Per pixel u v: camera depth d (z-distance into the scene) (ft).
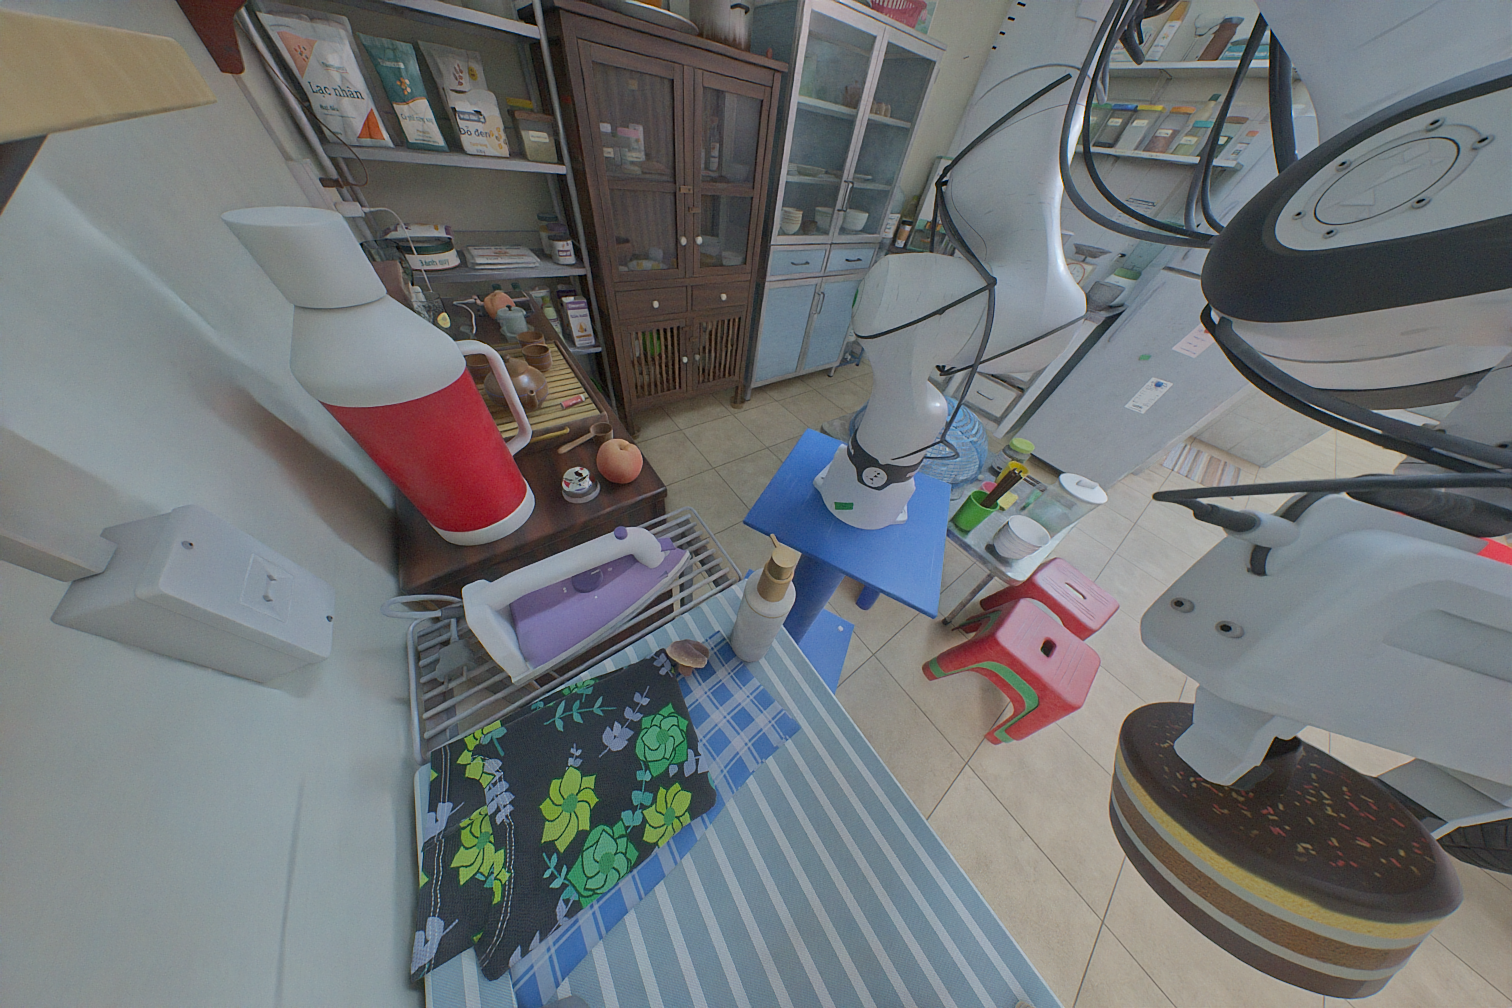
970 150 1.146
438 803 1.064
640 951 0.926
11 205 0.756
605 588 1.453
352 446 1.731
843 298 7.473
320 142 3.027
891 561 1.843
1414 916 0.402
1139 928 2.903
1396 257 0.416
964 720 3.849
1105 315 6.035
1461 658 0.375
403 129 3.252
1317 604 0.366
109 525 0.690
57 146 0.910
